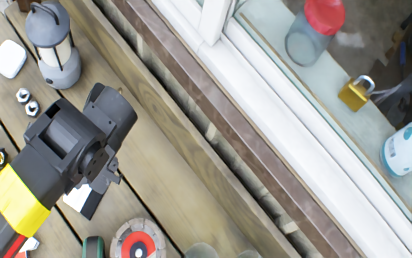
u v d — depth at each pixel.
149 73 0.726
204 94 0.587
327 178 0.549
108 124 0.431
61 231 0.721
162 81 0.773
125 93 0.853
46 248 0.704
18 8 0.873
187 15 0.584
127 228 0.708
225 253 0.773
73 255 0.711
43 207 0.335
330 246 0.543
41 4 0.687
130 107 0.457
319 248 0.575
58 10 0.688
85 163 0.367
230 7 0.541
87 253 0.647
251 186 0.718
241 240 0.789
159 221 0.769
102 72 0.859
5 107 0.783
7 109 0.782
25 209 0.316
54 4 0.695
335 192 0.544
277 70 0.547
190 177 0.815
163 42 0.604
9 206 0.314
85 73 0.850
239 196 0.682
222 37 0.587
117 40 0.736
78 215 0.739
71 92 0.826
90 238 0.668
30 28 0.669
